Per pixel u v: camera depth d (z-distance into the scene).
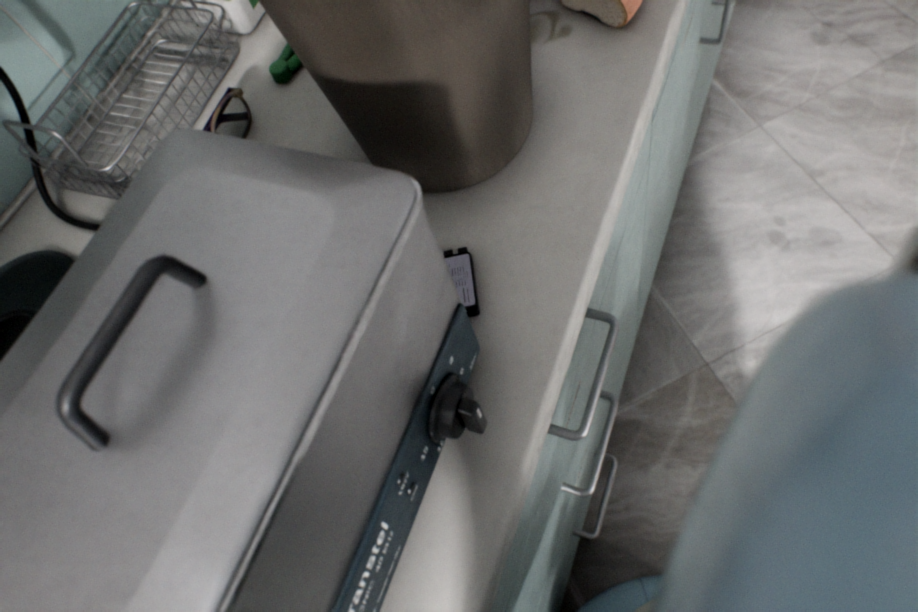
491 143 0.573
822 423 0.101
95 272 0.353
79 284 0.352
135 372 0.318
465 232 0.588
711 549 0.116
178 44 0.789
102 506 0.288
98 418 0.309
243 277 0.332
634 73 0.637
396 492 0.408
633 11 0.651
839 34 1.745
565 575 1.101
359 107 0.504
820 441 0.097
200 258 0.343
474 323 0.543
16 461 0.307
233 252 0.341
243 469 0.287
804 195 1.546
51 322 0.344
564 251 0.559
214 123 0.651
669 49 0.665
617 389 1.226
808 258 1.471
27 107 0.698
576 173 0.595
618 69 0.643
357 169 0.357
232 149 0.380
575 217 0.573
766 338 1.405
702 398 1.370
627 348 1.226
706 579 0.110
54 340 0.336
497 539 0.461
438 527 0.472
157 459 0.294
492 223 0.587
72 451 0.304
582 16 0.686
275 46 0.755
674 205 1.468
